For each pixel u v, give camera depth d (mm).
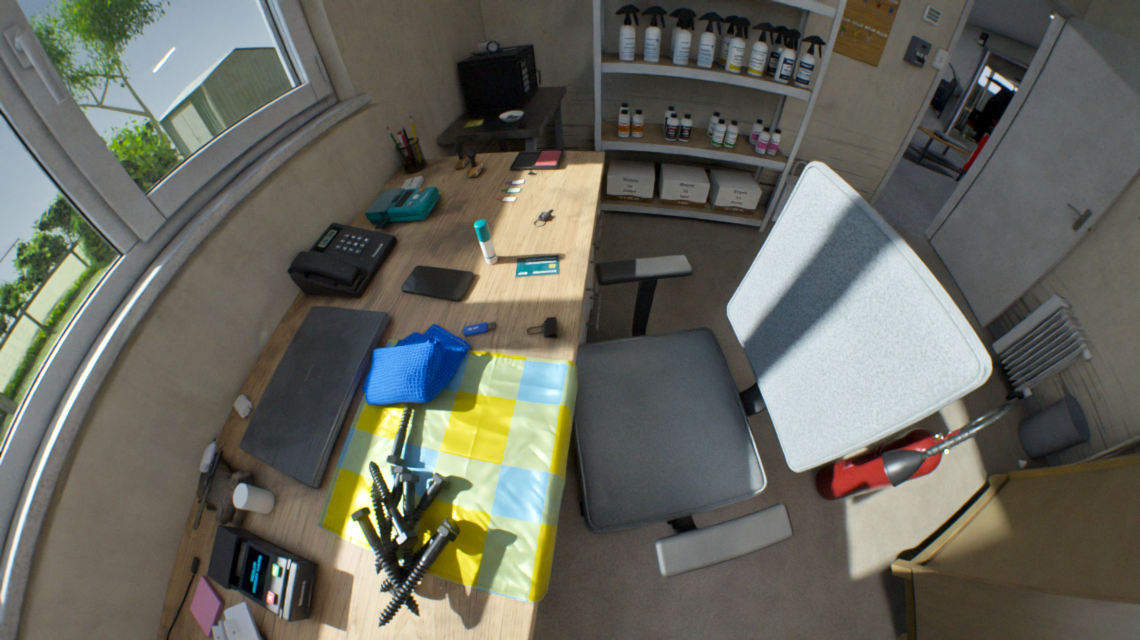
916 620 477
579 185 781
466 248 658
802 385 487
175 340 336
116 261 242
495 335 522
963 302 1373
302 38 484
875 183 1561
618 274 684
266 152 522
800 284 486
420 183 849
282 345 534
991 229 1116
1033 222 777
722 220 1764
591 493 620
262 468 381
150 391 282
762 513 392
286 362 480
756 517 390
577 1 1160
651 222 1843
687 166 1765
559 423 427
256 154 495
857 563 739
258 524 326
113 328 214
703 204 1756
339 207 740
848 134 1382
